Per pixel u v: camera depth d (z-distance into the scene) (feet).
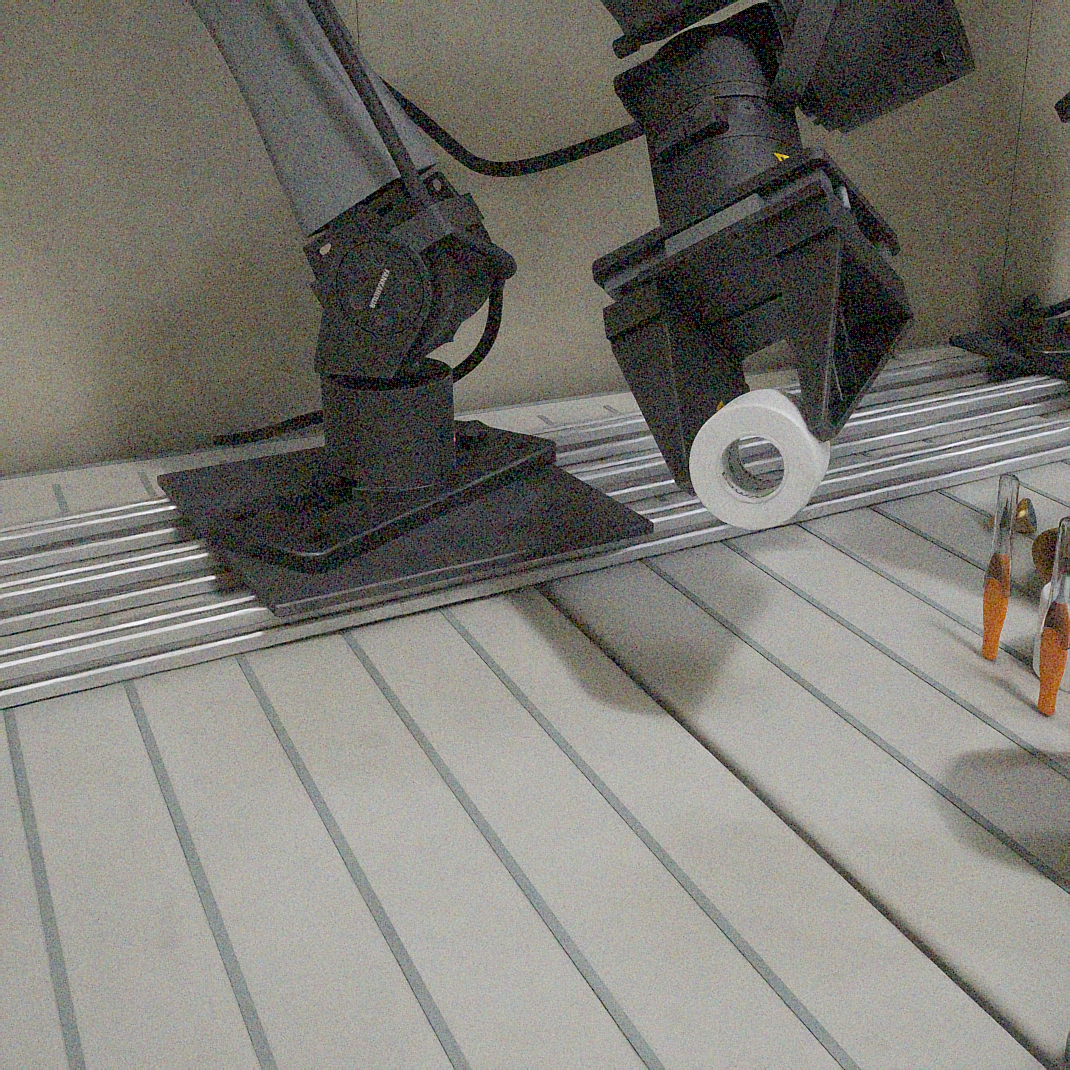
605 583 2.267
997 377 3.259
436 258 2.107
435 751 1.797
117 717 1.893
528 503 2.354
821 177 1.713
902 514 2.521
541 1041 1.322
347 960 1.432
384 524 2.194
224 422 2.959
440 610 2.179
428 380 2.261
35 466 2.838
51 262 2.720
